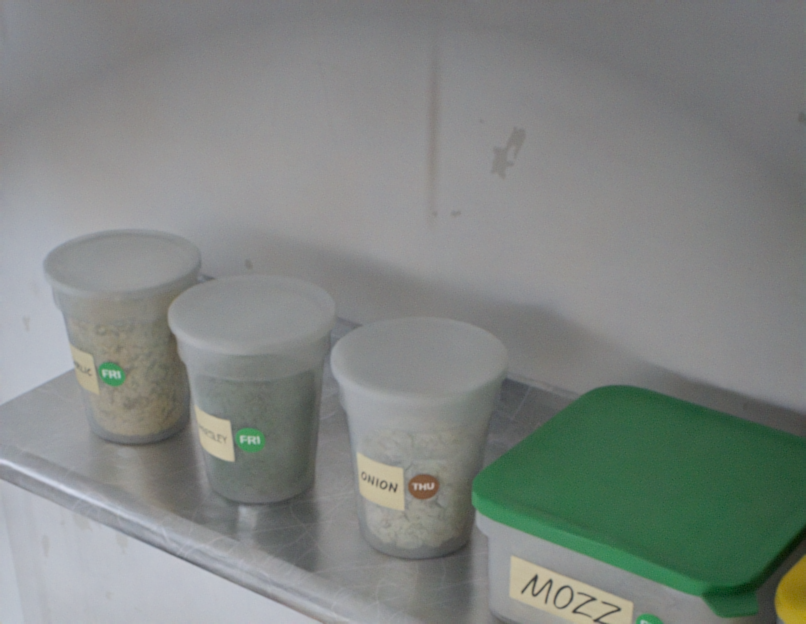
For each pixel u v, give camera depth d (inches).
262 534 42.29
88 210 55.73
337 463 45.51
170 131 51.13
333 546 41.77
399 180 46.20
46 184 56.45
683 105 39.28
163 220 53.53
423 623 38.82
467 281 46.54
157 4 48.64
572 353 45.46
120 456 45.91
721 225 40.33
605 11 39.31
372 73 44.82
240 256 52.07
